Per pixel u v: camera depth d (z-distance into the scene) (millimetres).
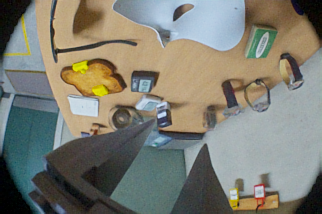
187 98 427
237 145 536
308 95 279
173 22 187
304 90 293
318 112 242
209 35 227
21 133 1371
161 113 428
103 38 222
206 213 51
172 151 874
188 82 359
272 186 343
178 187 779
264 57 258
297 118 313
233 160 540
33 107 1615
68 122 511
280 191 307
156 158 818
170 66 305
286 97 358
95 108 420
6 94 1404
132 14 151
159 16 176
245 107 525
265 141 418
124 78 325
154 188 730
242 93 425
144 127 102
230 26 193
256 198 354
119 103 419
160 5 166
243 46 258
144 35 230
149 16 171
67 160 50
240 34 190
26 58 1053
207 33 225
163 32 223
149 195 701
